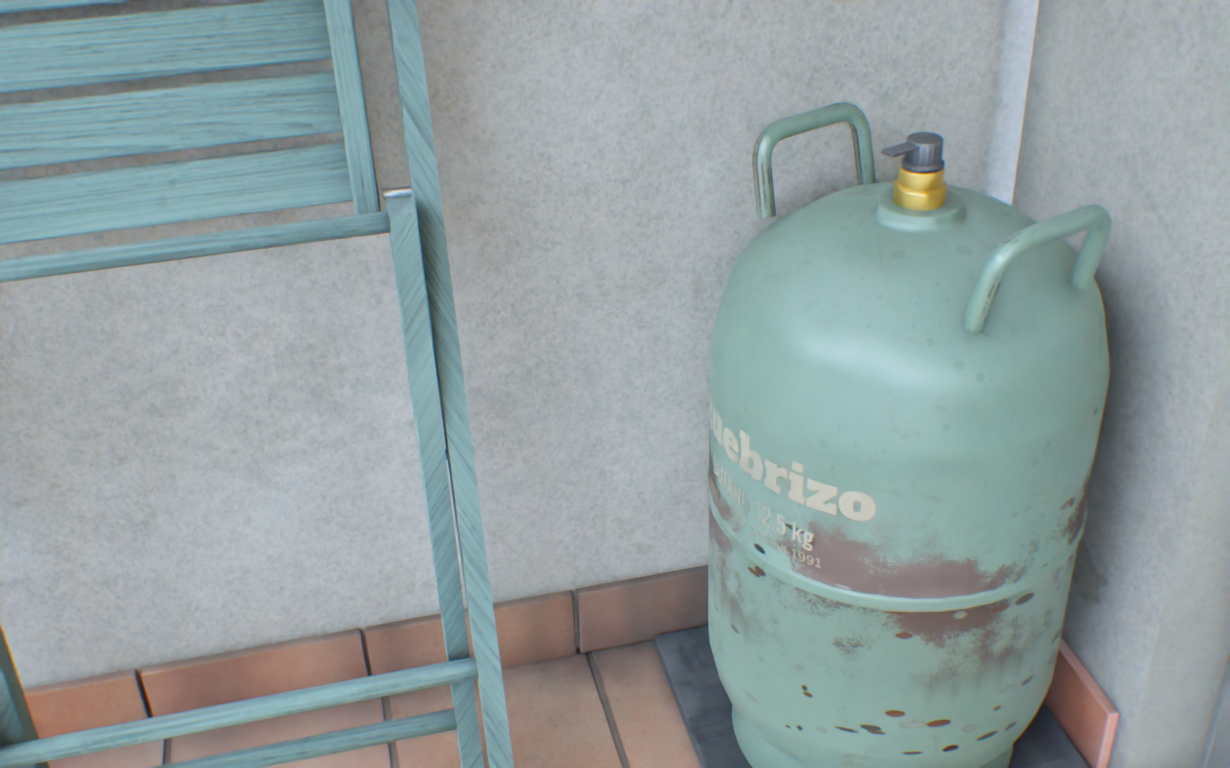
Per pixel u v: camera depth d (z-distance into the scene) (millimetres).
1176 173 974
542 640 1336
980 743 1078
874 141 1151
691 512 1312
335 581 1253
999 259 858
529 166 1088
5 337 1057
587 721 1282
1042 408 923
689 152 1115
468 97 1047
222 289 1079
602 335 1185
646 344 1201
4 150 918
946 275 922
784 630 1047
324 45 941
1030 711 1104
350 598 1267
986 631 1010
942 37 1116
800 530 988
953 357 900
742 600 1078
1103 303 1094
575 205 1115
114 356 1087
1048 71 1122
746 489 1018
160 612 1224
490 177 1085
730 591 1093
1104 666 1181
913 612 989
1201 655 1116
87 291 1054
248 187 964
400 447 1195
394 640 1291
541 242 1125
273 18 926
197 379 1114
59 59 905
